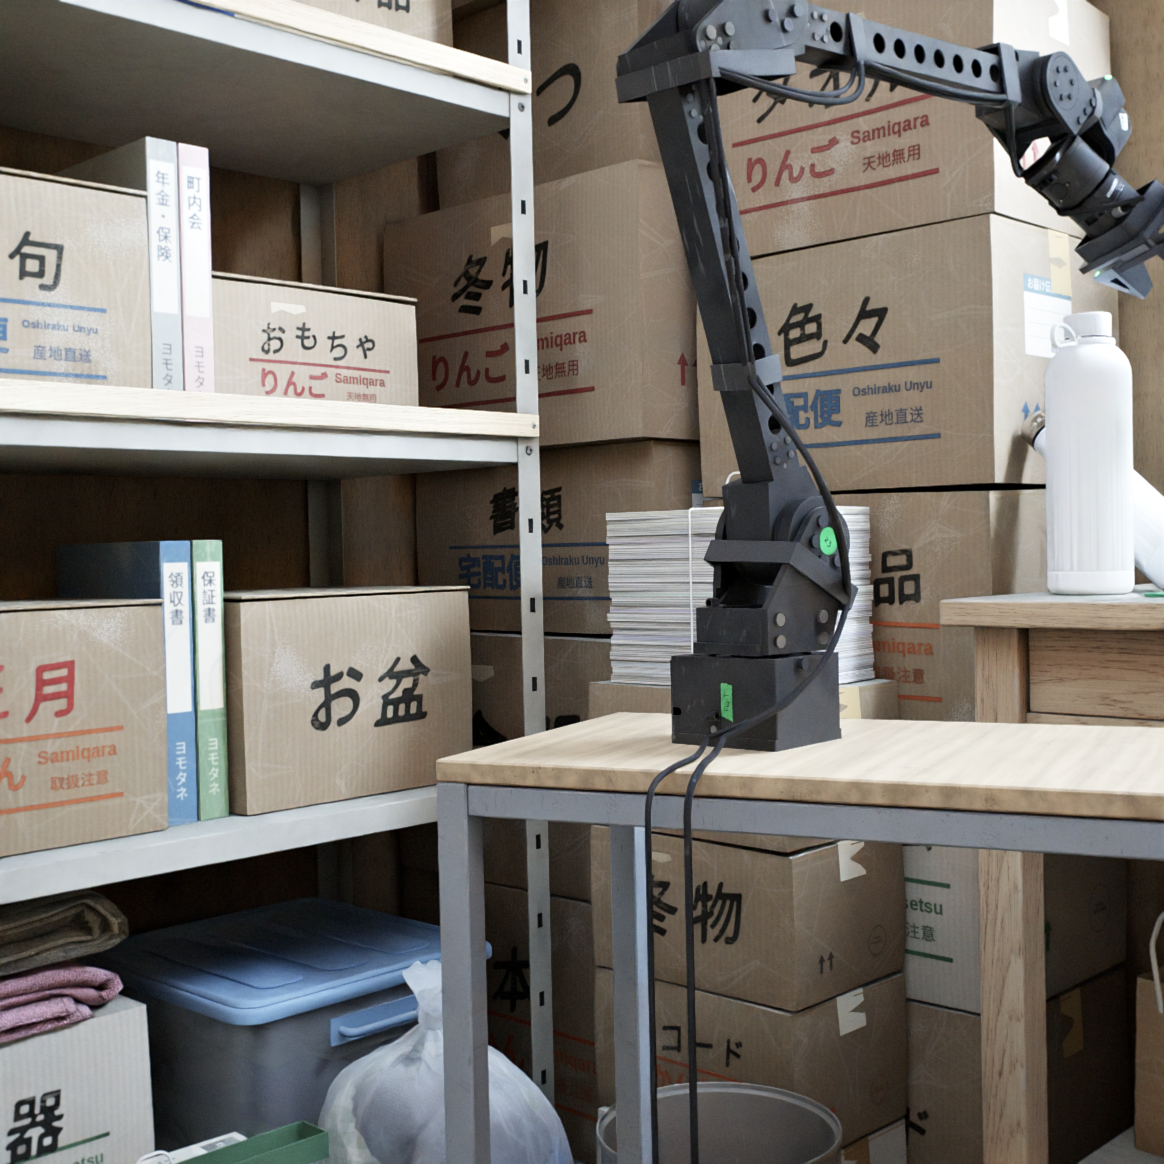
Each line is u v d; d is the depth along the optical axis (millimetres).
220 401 1559
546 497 2114
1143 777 924
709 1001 1676
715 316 1106
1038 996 1479
